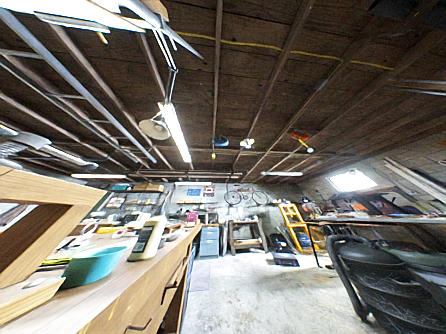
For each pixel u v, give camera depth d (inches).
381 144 78.39
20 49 32.10
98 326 4.18
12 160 82.62
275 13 27.41
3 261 4.87
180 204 124.19
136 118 55.34
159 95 45.17
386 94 47.13
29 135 5.52
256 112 51.40
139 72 37.88
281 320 31.05
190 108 50.98
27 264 5.27
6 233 5.59
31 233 5.69
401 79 35.37
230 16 27.66
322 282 47.52
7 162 4.68
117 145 63.61
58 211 6.58
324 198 126.24
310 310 33.99
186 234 21.90
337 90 45.09
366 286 30.62
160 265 9.38
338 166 115.62
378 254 32.45
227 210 124.58
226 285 47.21
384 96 47.93
